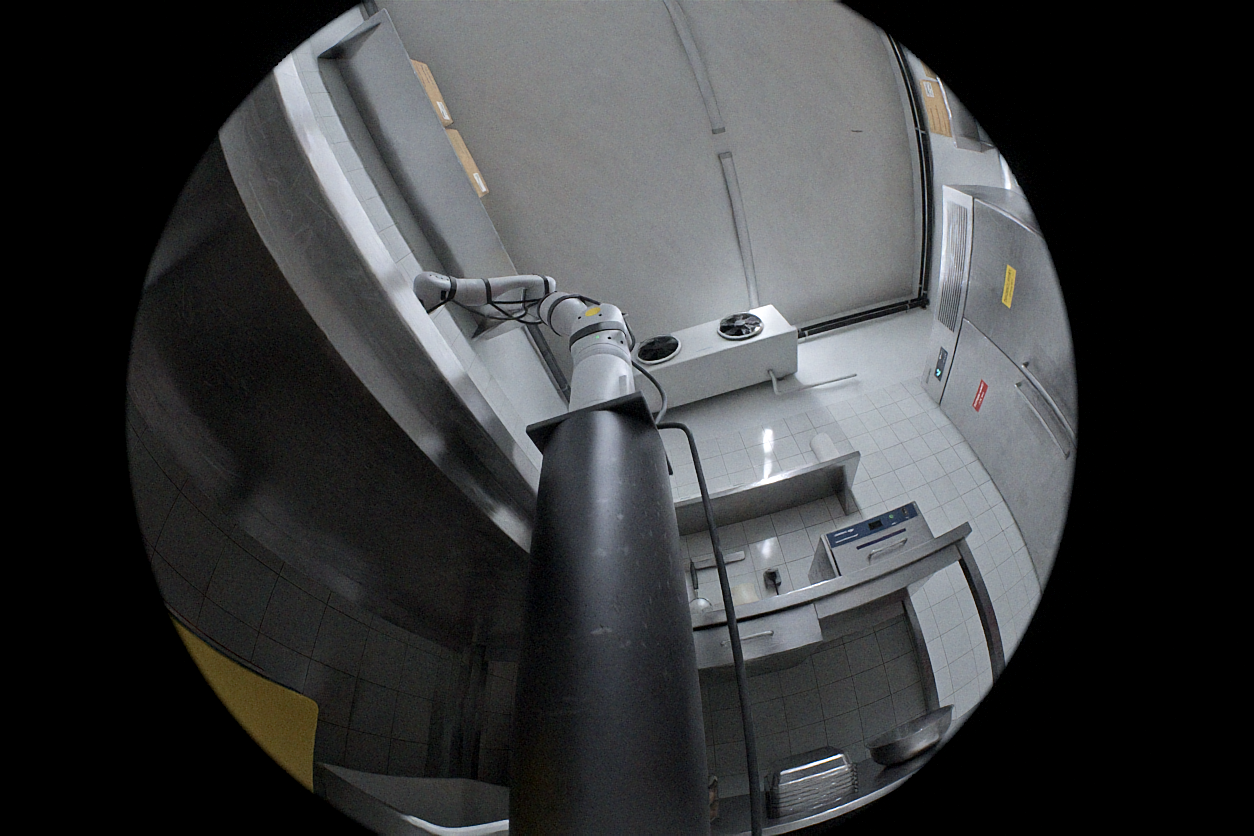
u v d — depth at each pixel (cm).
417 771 61.3
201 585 35.2
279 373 30.6
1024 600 66.9
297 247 19.7
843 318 246.0
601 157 194.0
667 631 21.8
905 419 170.4
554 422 38.7
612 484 30.2
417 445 30.1
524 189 206.7
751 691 112.9
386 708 66.1
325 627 62.1
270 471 42.8
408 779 40.2
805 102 156.6
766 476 186.3
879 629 106.9
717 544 28.7
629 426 36.2
